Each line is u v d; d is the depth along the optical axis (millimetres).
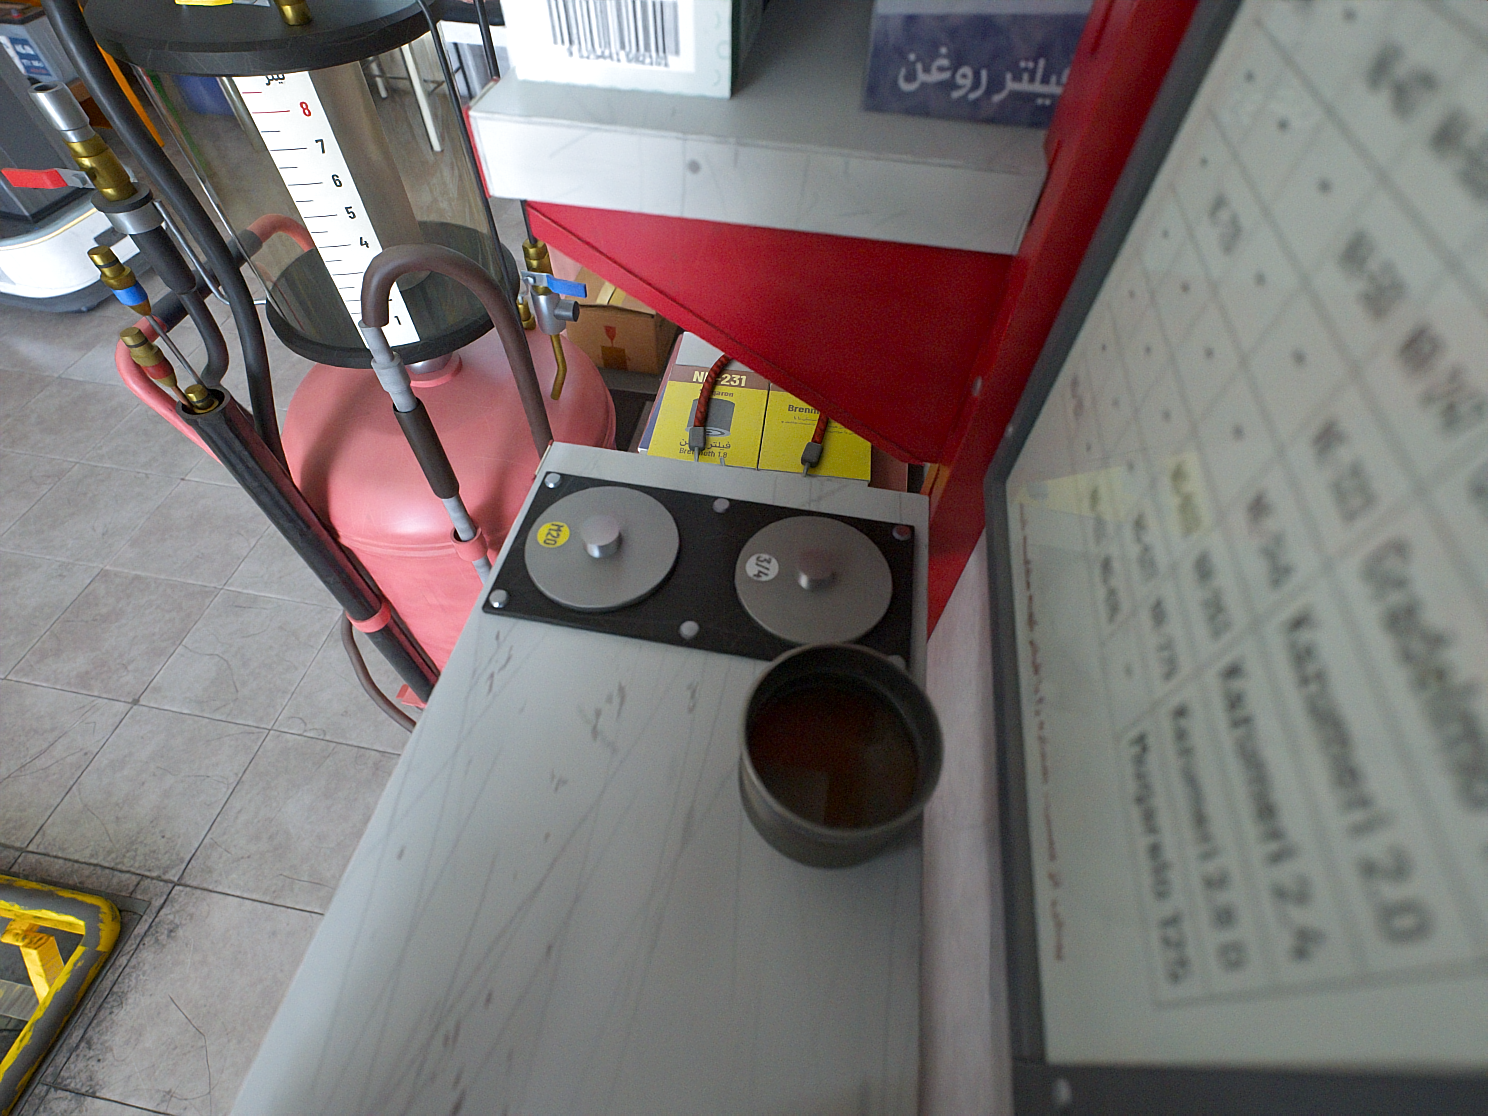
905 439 339
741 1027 219
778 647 295
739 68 266
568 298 1261
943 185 237
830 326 296
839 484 359
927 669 419
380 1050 213
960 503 326
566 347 885
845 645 249
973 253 260
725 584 314
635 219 273
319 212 551
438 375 794
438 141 2776
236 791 1276
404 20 499
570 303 704
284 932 1142
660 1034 217
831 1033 218
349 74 562
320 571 785
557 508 333
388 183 630
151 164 496
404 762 267
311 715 1367
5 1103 984
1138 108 190
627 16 239
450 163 2753
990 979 237
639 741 274
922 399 318
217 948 1127
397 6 502
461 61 2896
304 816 1253
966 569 361
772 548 321
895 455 346
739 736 229
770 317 297
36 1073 1024
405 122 2967
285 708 1375
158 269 659
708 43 242
